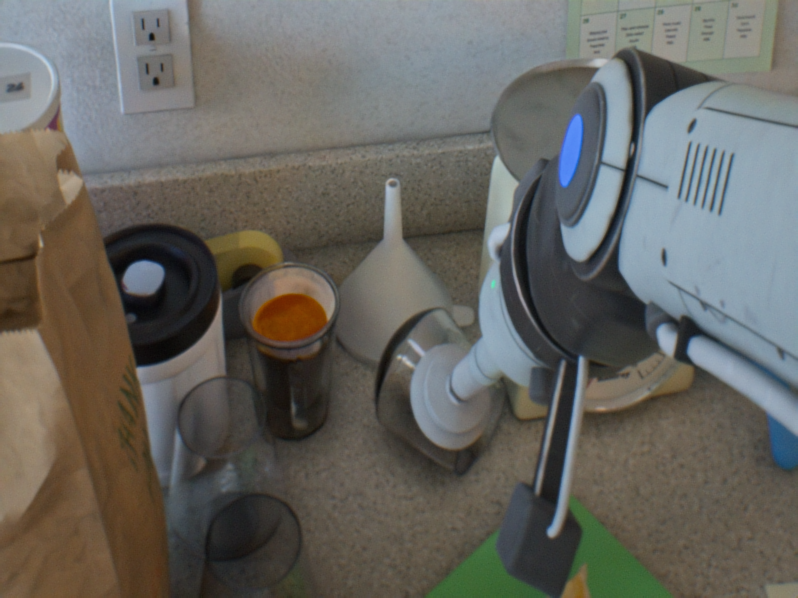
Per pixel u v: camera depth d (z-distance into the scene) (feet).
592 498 3.450
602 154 1.383
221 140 4.044
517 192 1.907
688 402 3.695
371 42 3.973
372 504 3.436
